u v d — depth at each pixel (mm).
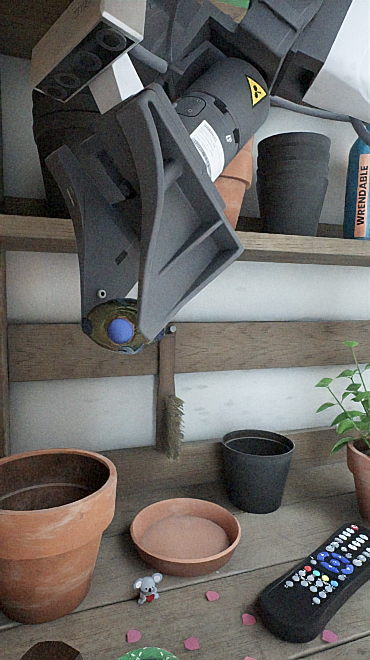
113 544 529
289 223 561
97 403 646
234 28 282
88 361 606
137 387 665
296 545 536
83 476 498
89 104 426
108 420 655
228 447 609
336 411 806
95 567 486
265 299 724
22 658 364
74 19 217
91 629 399
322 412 795
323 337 741
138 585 431
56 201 459
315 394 784
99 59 228
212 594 444
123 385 657
